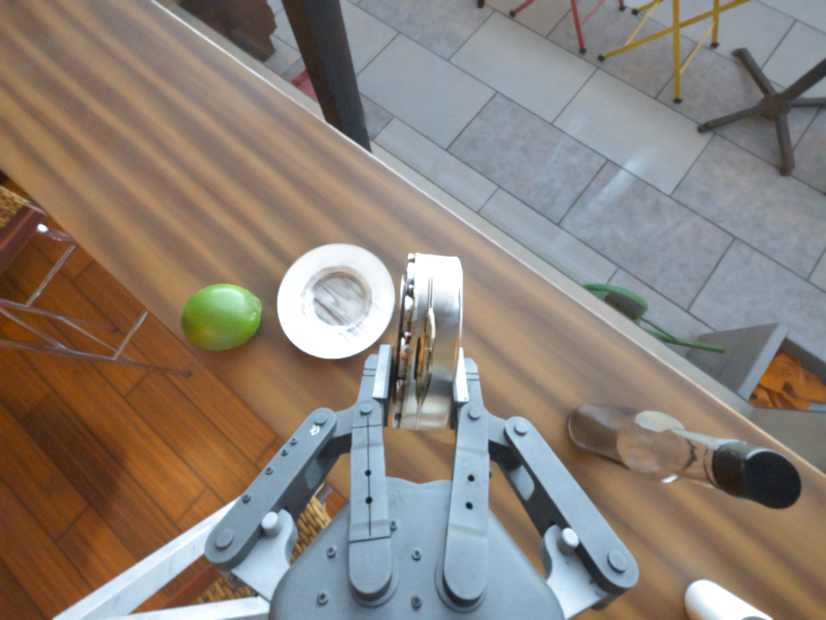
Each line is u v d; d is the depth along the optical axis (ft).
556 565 0.345
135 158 1.323
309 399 1.086
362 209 1.236
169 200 1.274
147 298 1.186
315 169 1.282
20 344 2.512
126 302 4.662
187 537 1.575
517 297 1.139
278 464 0.404
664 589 0.933
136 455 4.191
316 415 0.455
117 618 1.015
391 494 0.380
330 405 1.079
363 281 1.131
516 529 0.980
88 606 1.096
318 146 1.305
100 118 1.374
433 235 1.202
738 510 0.971
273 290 1.176
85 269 4.800
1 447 4.272
